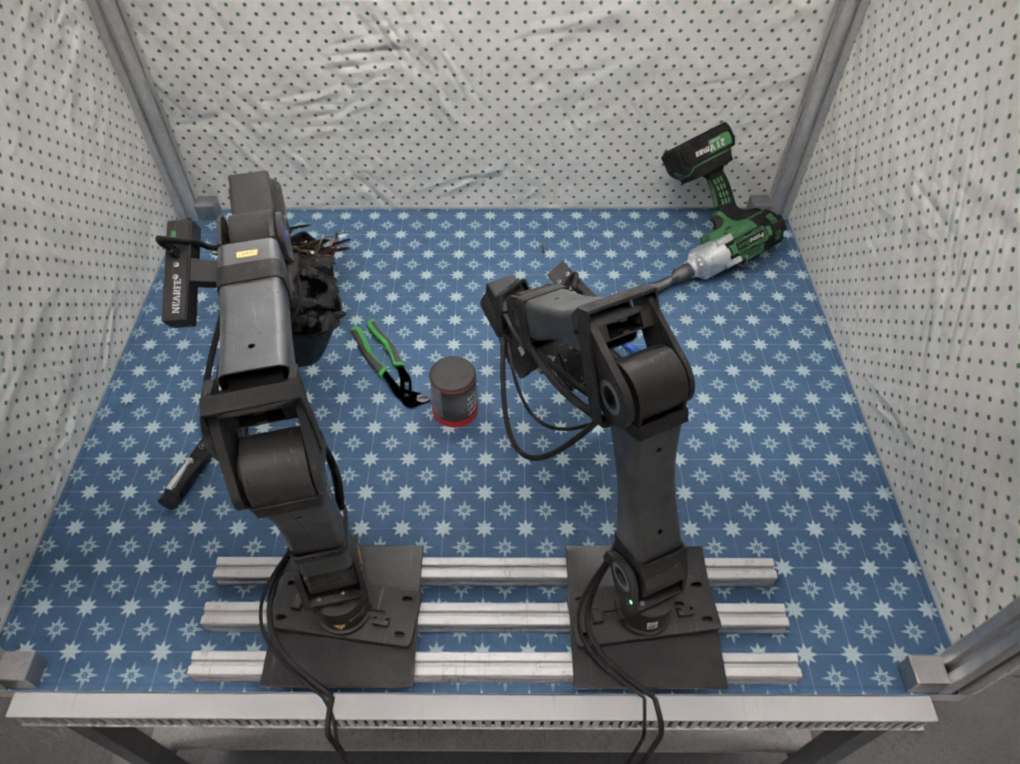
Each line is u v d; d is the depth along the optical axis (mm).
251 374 632
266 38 1265
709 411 1204
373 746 1367
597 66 1301
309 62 1298
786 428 1181
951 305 960
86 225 1182
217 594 1011
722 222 1377
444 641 968
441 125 1393
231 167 1469
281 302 679
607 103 1356
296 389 595
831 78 1278
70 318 1138
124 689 932
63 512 1094
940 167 984
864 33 1191
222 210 1547
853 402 1213
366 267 1431
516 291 1012
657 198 1521
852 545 1051
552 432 1180
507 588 1014
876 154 1153
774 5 1216
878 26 1146
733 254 1354
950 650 897
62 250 1117
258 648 964
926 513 1017
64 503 1103
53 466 1095
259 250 711
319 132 1406
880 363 1141
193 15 1235
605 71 1308
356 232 1498
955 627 951
